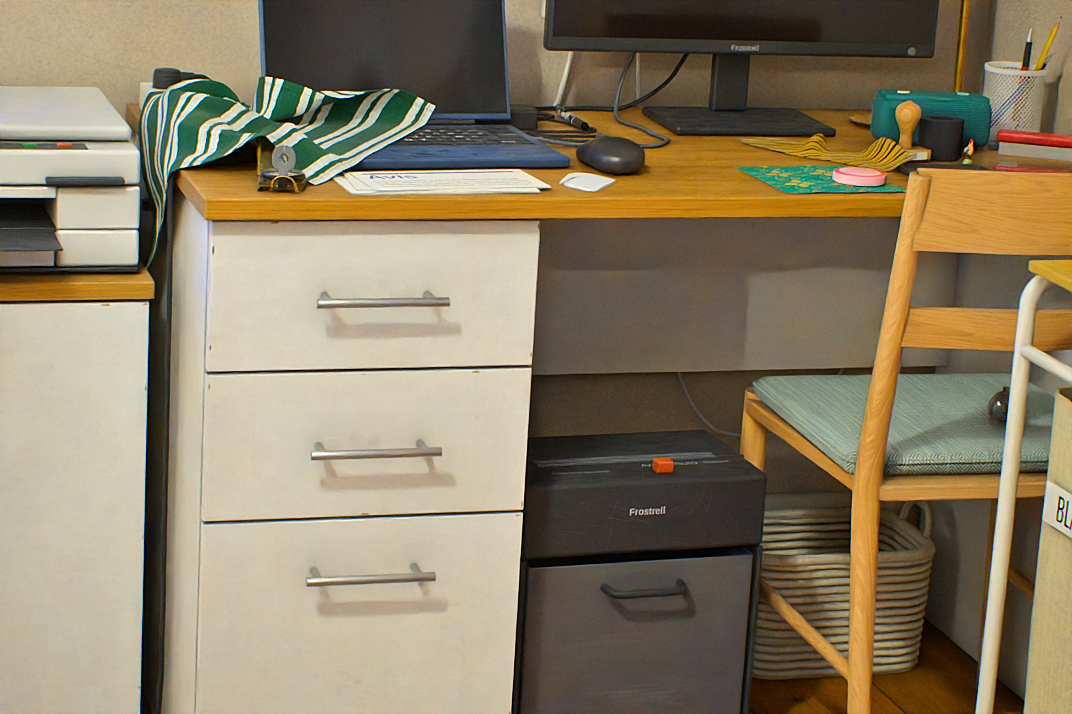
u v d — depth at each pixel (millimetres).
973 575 3731
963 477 3114
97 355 3091
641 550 3243
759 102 3696
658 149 3319
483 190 2985
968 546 3744
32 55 3395
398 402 3018
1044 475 3141
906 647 3659
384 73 3297
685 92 3661
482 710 3149
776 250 3674
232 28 3460
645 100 3647
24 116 3131
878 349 3002
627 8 3435
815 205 3078
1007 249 2946
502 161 3124
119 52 3426
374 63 3294
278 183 2914
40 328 3064
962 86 3778
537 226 3011
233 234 2913
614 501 3212
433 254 2984
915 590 3636
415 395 3022
